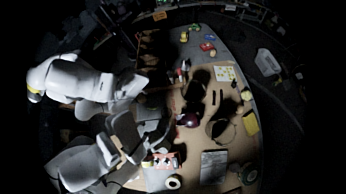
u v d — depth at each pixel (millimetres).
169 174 329
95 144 145
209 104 389
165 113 433
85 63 159
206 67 452
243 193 171
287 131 493
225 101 371
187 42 553
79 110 269
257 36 1138
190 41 550
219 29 1464
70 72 91
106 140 130
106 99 140
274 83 757
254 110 309
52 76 59
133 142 227
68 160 72
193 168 314
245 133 295
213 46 465
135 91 251
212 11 1853
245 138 287
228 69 412
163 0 1016
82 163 87
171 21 2023
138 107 485
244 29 1298
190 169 315
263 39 1066
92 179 85
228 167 268
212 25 1562
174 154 316
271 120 701
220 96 383
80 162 86
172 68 507
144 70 474
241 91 358
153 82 496
